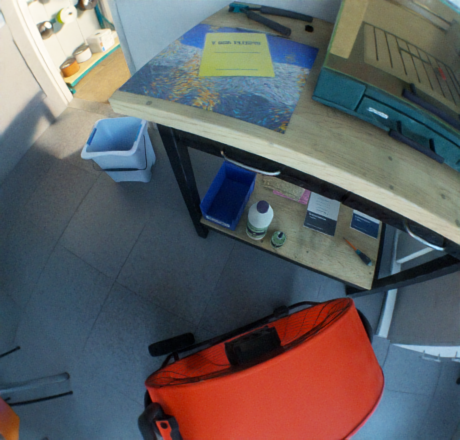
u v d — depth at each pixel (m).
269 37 0.476
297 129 0.346
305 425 0.298
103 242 1.189
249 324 1.005
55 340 0.951
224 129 0.346
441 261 0.513
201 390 0.344
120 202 1.290
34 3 1.037
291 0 0.553
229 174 1.037
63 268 1.117
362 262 0.923
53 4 1.241
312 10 0.558
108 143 1.241
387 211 0.423
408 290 0.998
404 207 0.314
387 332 0.978
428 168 0.329
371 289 0.873
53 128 1.567
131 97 0.377
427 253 0.949
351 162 0.324
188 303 1.079
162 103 0.368
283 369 0.342
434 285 0.813
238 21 0.523
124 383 0.901
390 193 0.306
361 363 0.391
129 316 1.039
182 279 1.125
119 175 1.259
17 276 1.073
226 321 1.049
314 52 0.454
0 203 1.276
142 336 1.004
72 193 1.312
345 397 0.332
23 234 1.186
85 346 0.958
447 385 0.837
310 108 0.369
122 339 0.991
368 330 0.584
